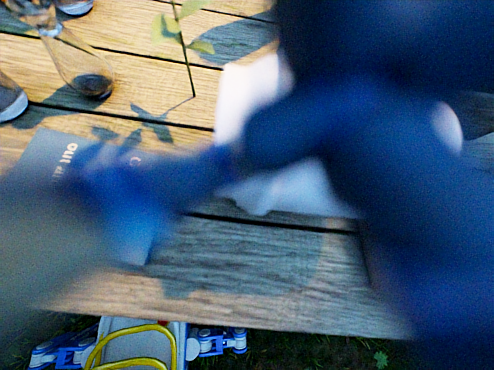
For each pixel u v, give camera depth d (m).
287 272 0.232
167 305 0.208
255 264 0.230
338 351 0.851
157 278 0.215
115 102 0.275
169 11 0.340
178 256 0.224
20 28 0.296
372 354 0.862
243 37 0.340
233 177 0.057
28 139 0.246
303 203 0.142
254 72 0.120
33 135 0.234
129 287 0.210
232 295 0.218
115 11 0.327
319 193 0.130
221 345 0.604
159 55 0.309
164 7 0.342
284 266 0.233
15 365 0.725
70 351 0.565
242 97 0.115
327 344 0.854
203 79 0.304
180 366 0.553
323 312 0.223
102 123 0.263
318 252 0.242
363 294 0.233
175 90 0.292
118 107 0.273
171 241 0.228
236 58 0.324
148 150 0.259
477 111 0.254
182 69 0.305
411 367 0.862
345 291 0.232
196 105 0.288
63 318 0.782
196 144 0.269
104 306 0.202
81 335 0.658
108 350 0.547
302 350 0.837
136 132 0.265
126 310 0.203
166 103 0.283
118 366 0.456
